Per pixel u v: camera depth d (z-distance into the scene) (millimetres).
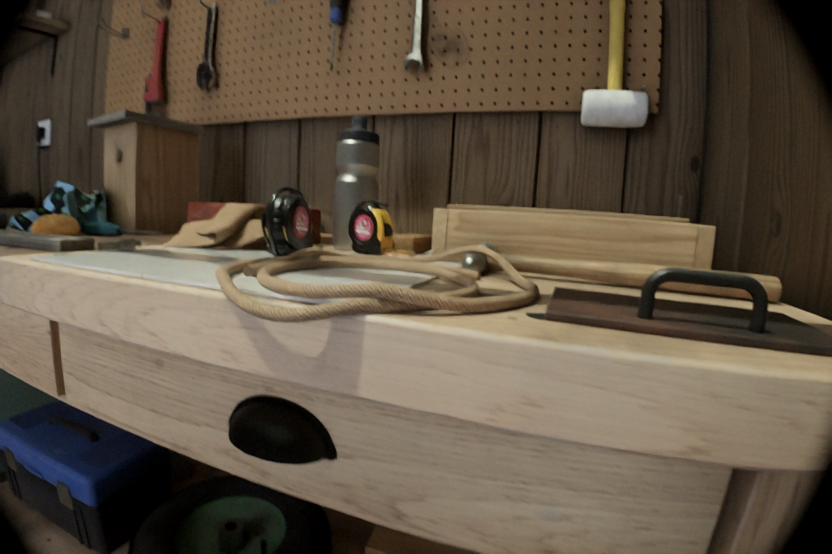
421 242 657
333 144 874
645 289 218
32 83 1259
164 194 772
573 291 307
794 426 154
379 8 782
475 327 206
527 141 742
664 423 174
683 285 365
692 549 223
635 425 178
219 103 938
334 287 225
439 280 367
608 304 260
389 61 788
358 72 812
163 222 777
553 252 495
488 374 199
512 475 258
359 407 291
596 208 716
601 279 397
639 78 645
